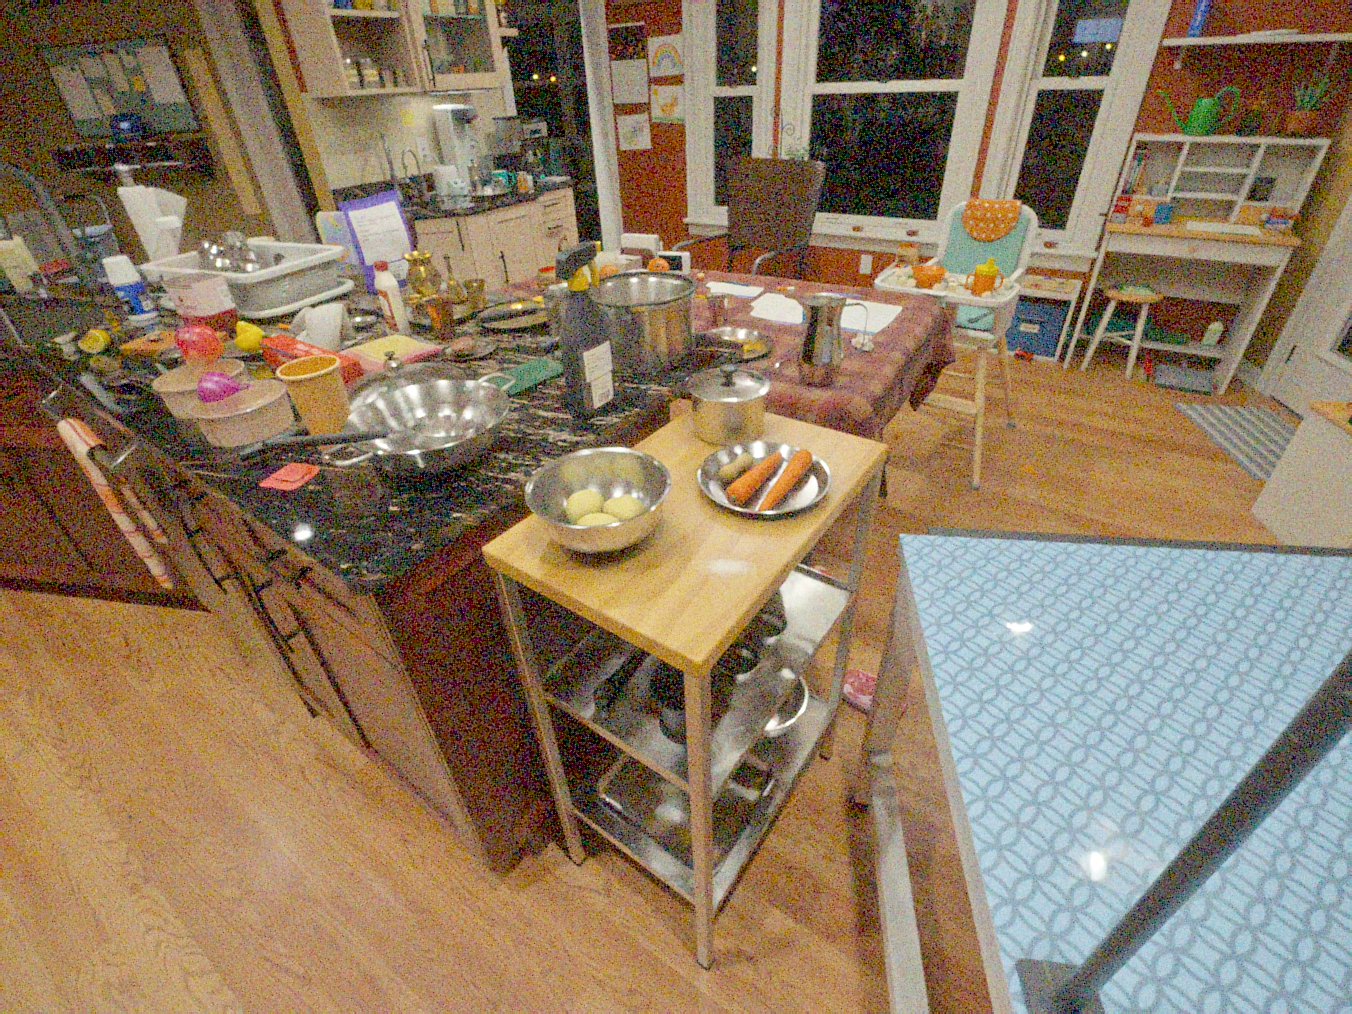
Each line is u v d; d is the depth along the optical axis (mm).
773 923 1221
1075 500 2357
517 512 948
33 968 1189
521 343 1380
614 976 1157
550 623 1115
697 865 935
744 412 1006
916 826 1367
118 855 1373
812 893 1263
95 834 1414
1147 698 749
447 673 931
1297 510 2041
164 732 1643
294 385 924
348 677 1155
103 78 3707
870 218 3991
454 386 1018
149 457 1222
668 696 959
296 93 2827
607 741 1413
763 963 1165
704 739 748
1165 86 2926
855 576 1171
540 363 1251
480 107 3608
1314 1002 497
